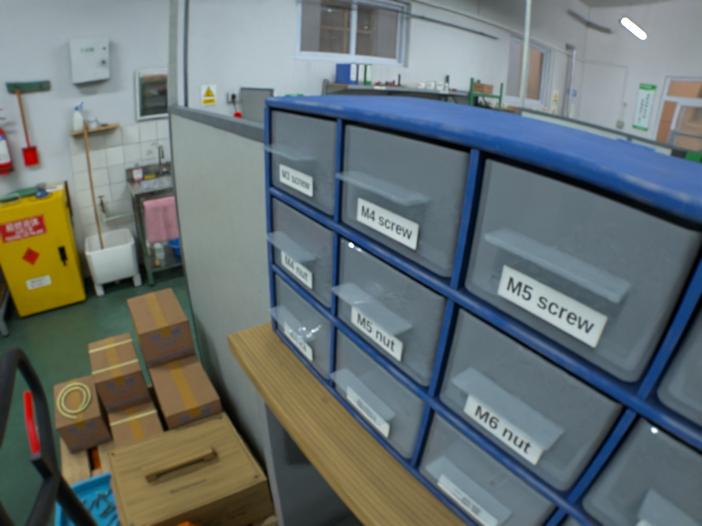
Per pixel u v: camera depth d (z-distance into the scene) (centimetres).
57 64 231.3
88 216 292.3
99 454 141.7
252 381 35.6
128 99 277.7
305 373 35.1
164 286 305.7
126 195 307.6
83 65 235.1
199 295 163.1
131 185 287.9
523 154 14.1
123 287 299.4
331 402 32.0
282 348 38.2
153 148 307.2
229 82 324.4
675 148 179.2
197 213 135.1
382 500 23.6
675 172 13.5
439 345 20.8
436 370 21.4
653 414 11.2
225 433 132.7
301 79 363.9
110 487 127.1
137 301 162.5
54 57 228.2
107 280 281.1
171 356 154.7
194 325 190.4
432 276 20.2
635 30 462.1
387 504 23.3
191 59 295.5
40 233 232.8
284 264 34.2
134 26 254.5
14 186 243.5
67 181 270.8
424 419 23.2
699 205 9.1
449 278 20.1
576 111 723.9
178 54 287.0
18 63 216.3
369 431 28.9
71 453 138.5
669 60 545.3
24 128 228.8
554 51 598.5
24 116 226.4
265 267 91.3
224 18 295.6
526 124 22.4
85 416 139.9
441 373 21.6
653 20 548.1
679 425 10.6
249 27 312.2
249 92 320.3
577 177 12.6
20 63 216.9
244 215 95.4
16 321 239.4
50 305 253.8
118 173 296.2
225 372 157.7
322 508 59.4
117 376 142.5
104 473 127.6
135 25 254.6
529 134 17.1
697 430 10.3
